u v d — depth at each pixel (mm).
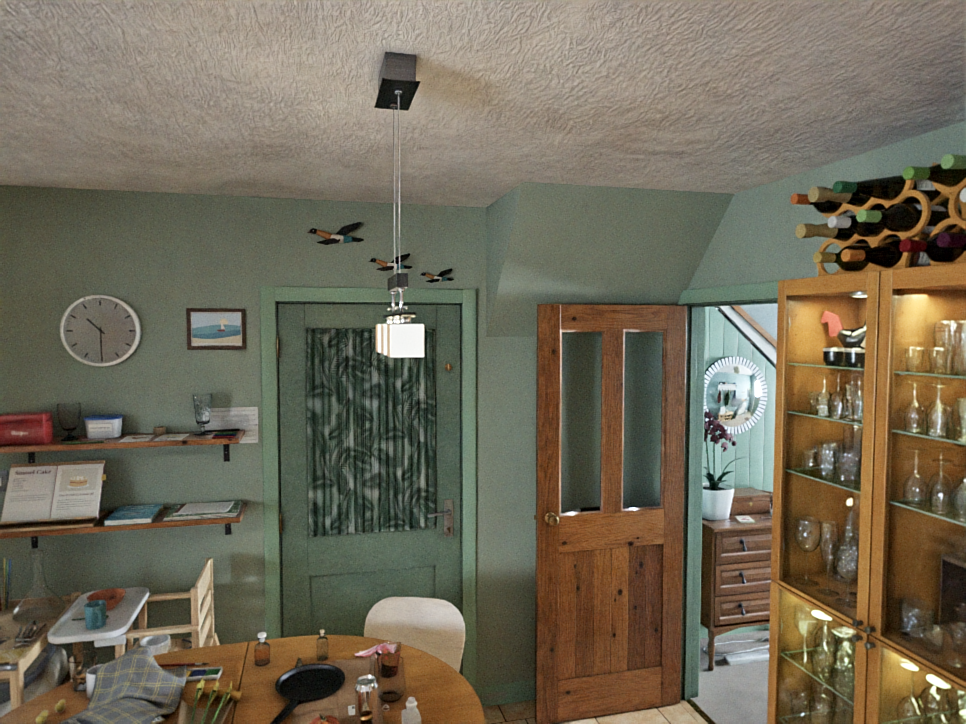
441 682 2153
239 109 1751
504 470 3283
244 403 2965
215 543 2966
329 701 2036
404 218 3097
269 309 2959
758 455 4079
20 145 2102
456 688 2118
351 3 1175
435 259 3143
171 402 2891
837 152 2177
